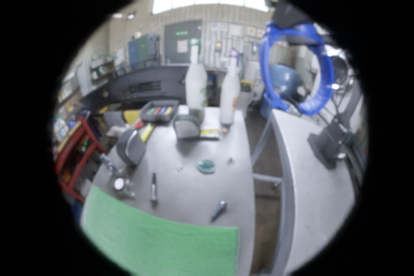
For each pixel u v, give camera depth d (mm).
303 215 127
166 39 1496
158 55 1702
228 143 302
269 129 531
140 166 227
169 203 173
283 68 1266
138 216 135
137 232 108
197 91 289
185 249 104
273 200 876
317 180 185
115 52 1450
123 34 1088
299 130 361
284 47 1258
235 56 217
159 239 110
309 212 127
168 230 128
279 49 1364
